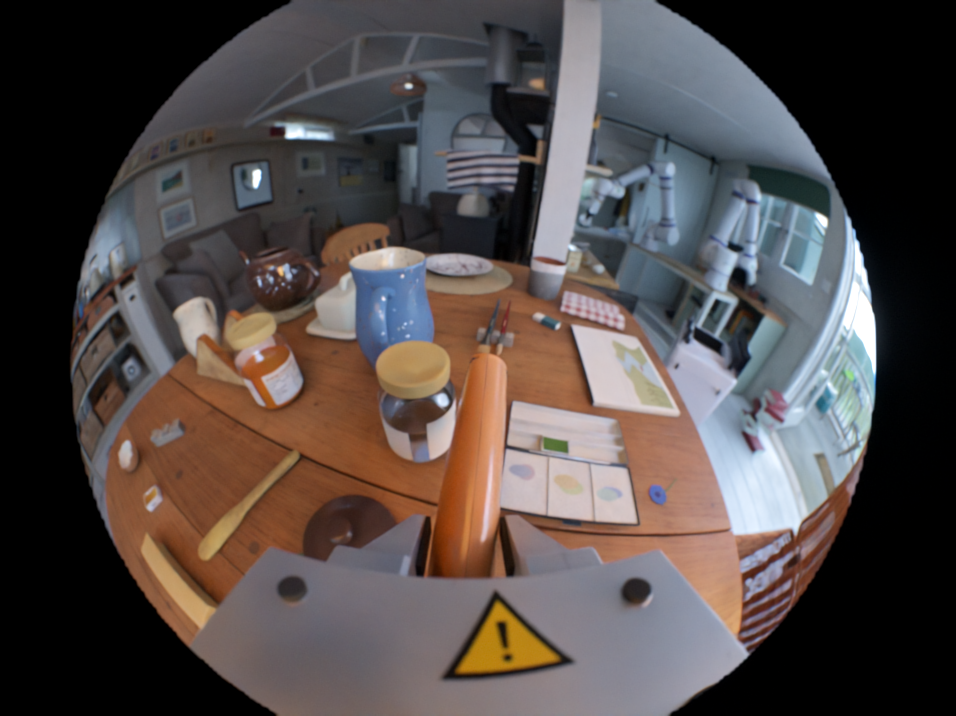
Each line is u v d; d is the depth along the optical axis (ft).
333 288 1.325
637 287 8.019
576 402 1.049
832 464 2.312
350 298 1.250
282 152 5.947
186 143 2.340
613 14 1.047
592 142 2.795
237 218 4.796
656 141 5.752
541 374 1.182
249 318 0.758
